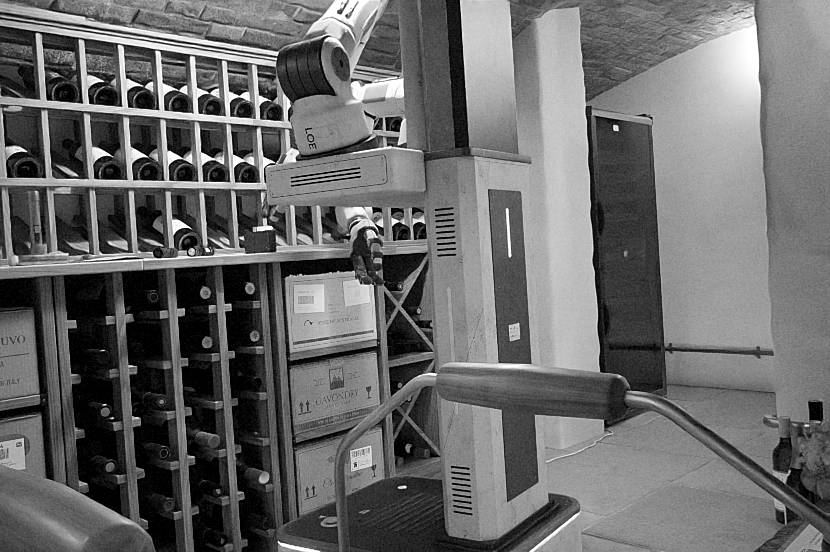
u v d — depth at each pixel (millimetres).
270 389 2043
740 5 3698
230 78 2663
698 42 4191
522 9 3072
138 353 2060
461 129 1504
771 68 2539
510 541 1525
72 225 2321
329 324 2190
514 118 1674
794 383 2545
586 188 3380
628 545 2155
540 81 3176
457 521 1525
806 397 2521
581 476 2817
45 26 1954
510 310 1583
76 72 2042
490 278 1523
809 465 1127
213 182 2276
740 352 4147
